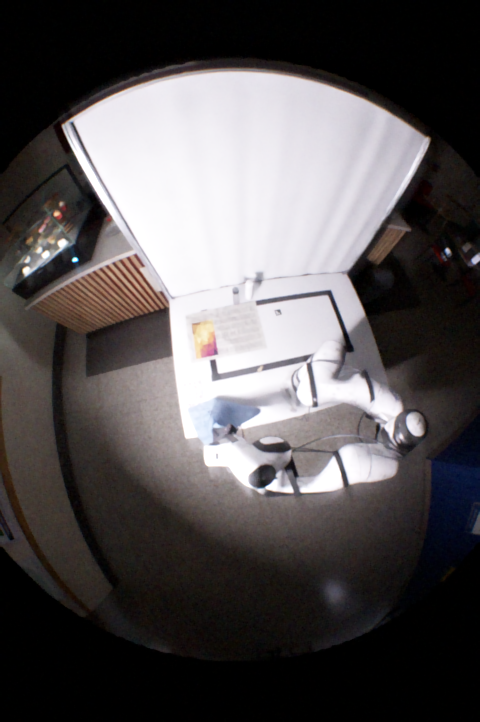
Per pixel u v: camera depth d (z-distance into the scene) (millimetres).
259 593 1111
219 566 1244
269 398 920
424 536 1013
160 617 875
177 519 1396
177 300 1067
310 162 405
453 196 1624
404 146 214
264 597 1085
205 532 1361
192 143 312
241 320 1022
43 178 924
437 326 1796
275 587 1132
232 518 1399
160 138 270
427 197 1688
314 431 1578
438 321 1814
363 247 832
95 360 1797
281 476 437
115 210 439
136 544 1294
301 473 1489
